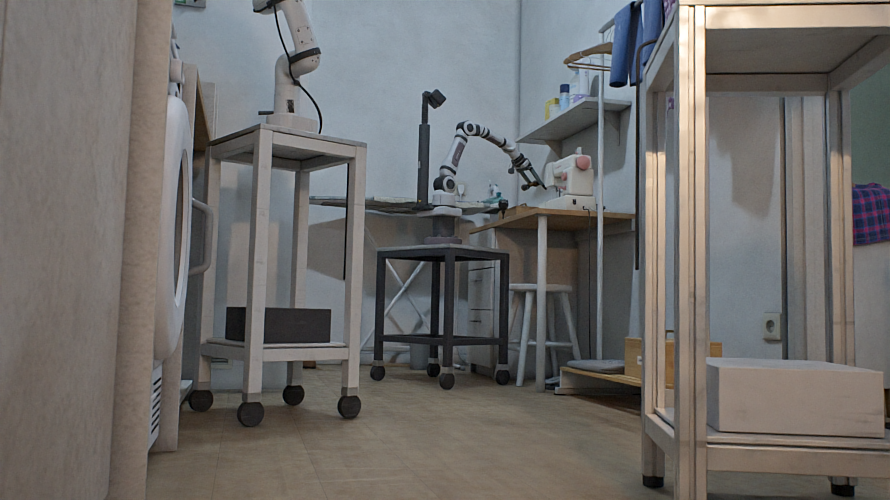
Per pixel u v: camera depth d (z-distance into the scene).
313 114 4.470
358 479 1.485
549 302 3.674
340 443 1.868
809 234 2.338
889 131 5.511
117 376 1.116
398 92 4.609
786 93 1.526
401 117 4.602
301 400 2.560
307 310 2.272
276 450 1.759
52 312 0.717
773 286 2.414
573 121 3.687
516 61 4.818
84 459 0.901
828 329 1.490
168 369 1.726
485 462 1.680
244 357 2.108
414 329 4.526
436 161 4.637
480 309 4.101
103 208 0.946
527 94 4.661
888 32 1.188
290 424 2.144
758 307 2.480
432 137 4.642
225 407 2.460
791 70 1.503
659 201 1.520
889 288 2.615
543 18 4.458
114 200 1.021
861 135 5.446
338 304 4.425
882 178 5.465
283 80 2.370
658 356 1.495
